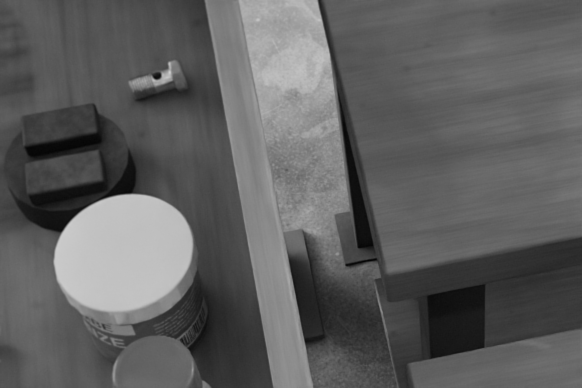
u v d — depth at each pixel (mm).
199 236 866
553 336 825
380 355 1796
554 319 1567
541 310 1573
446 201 875
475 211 870
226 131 906
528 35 941
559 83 920
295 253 1866
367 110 912
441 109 911
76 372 820
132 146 902
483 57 932
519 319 1568
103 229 779
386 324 1569
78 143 869
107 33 950
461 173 885
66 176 848
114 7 962
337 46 940
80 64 937
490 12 952
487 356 819
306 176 1941
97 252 771
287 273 734
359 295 1842
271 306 723
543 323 1565
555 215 867
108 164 866
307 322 1812
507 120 905
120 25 953
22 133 866
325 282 1853
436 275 862
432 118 908
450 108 911
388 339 1559
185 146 901
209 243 863
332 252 1877
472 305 963
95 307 754
